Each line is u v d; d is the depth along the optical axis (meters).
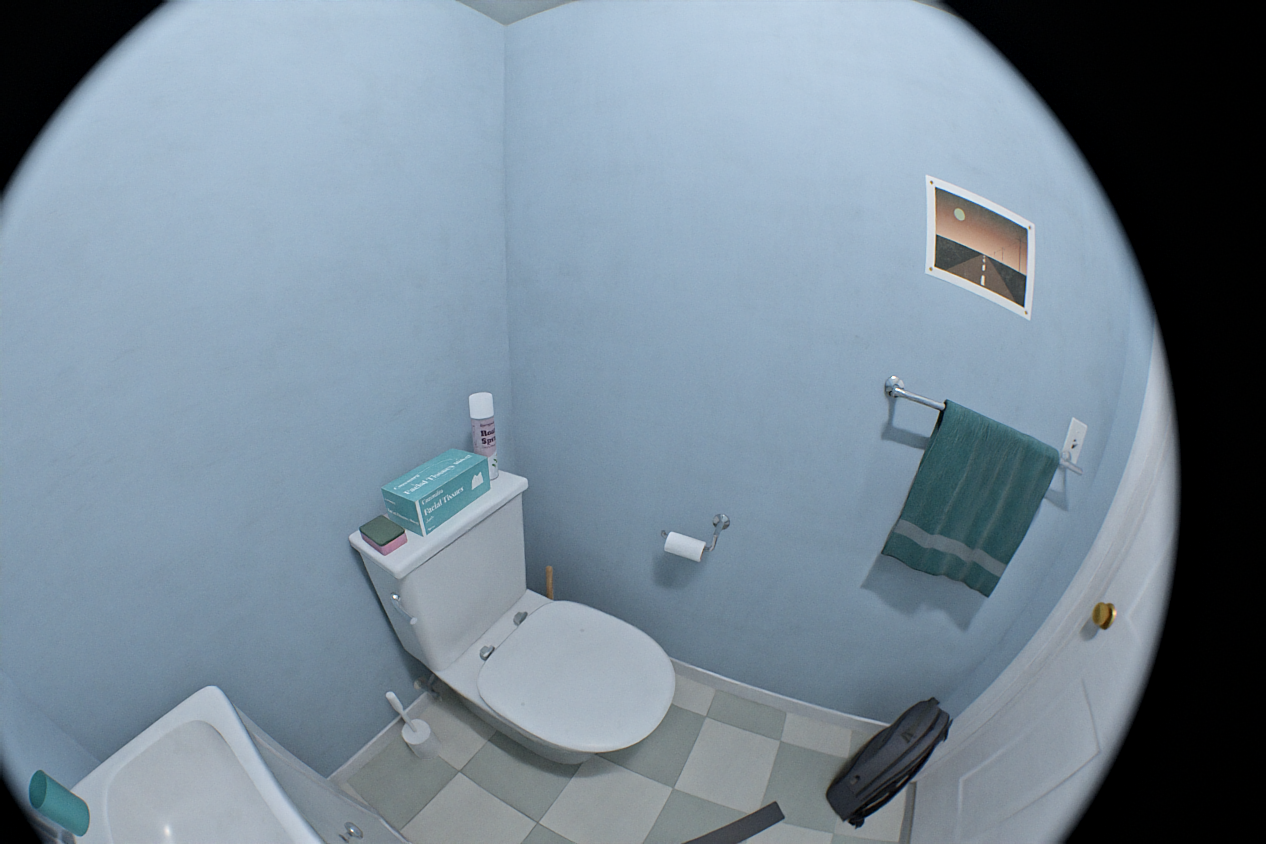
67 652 0.207
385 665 0.963
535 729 0.716
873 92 0.254
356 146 0.471
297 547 0.670
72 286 0.159
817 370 0.657
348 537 0.783
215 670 0.508
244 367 0.487
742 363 0.750
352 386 0.697
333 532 0.744
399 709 0.861
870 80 0.237
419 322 0.789
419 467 0.840
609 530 1.176
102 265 0.194
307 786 0.422
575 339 0.955
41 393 0.162
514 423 1.200
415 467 0.911
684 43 0.395
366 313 0.667
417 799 0.849
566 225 0.811
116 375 0.283
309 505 0.678
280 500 0.617
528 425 1.172
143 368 0.324
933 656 0.664
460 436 1.019
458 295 0.857
